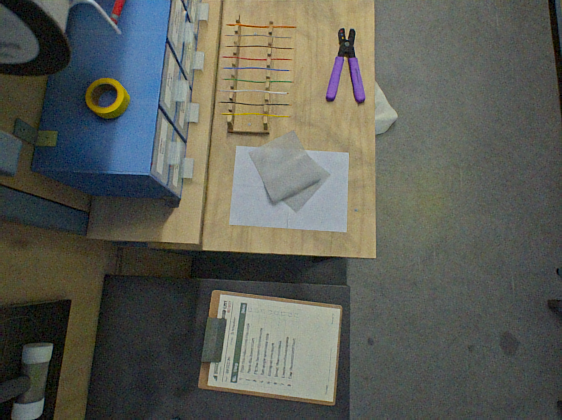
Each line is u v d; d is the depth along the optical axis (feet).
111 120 1.777
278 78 3.203
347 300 2.885
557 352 5.557
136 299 2.900
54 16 0.835
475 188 6.079
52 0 0.822
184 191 2.297
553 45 6.596
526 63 6.529
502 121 6.312
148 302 2.894
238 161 3.052
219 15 2.561
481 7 6.765
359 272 5.820
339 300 2.885
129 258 3.428
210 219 2.957
